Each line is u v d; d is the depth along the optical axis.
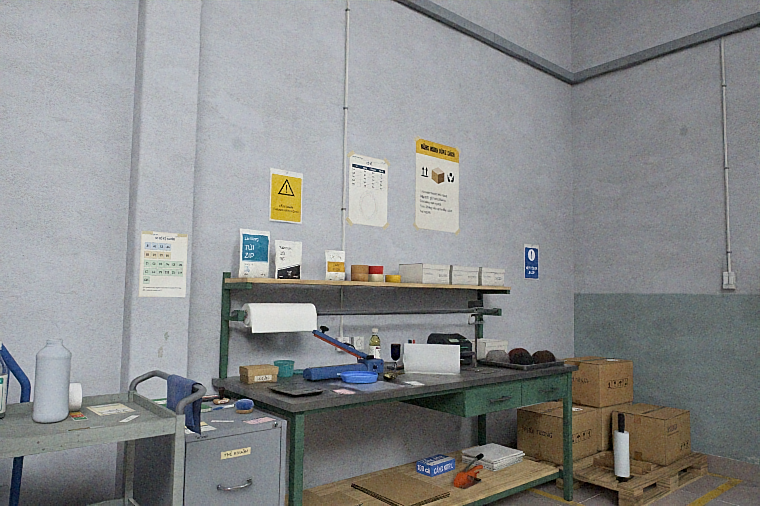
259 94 2.836
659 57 4.255
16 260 2.121
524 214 4.293
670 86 4.178
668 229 4.128
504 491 2.937
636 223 4.319
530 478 3.091
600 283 4.522
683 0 4.140
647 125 4.296
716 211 3.882
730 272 3.762
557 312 4.530
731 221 3.805
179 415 1.440
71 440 1.279
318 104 3.073
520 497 3.272
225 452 1.856
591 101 4.679
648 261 4.229
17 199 2.133
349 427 3.110
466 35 3.935
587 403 3.899
